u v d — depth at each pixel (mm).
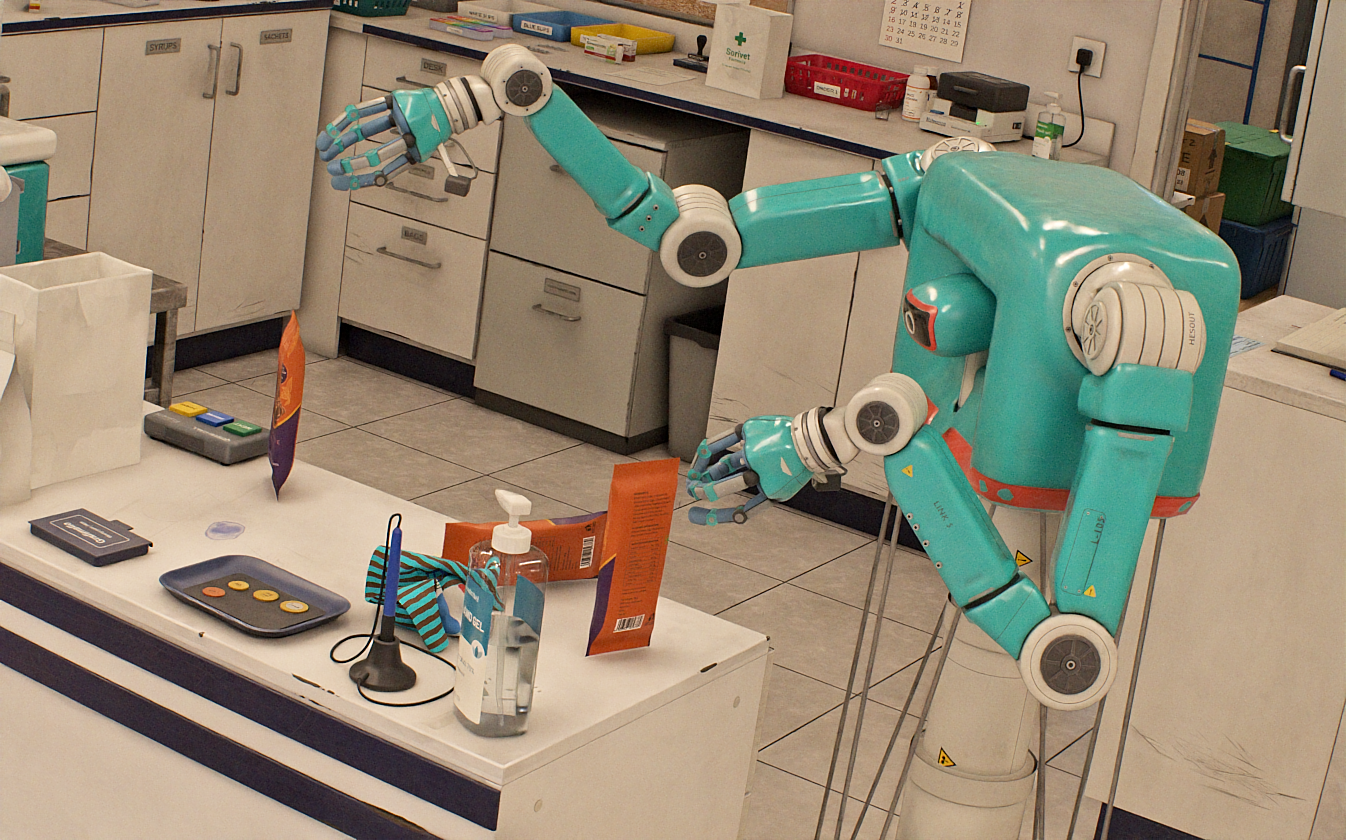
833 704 4541
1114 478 2202
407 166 2581
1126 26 5477
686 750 2294
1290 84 3701
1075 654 2209
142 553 2344
